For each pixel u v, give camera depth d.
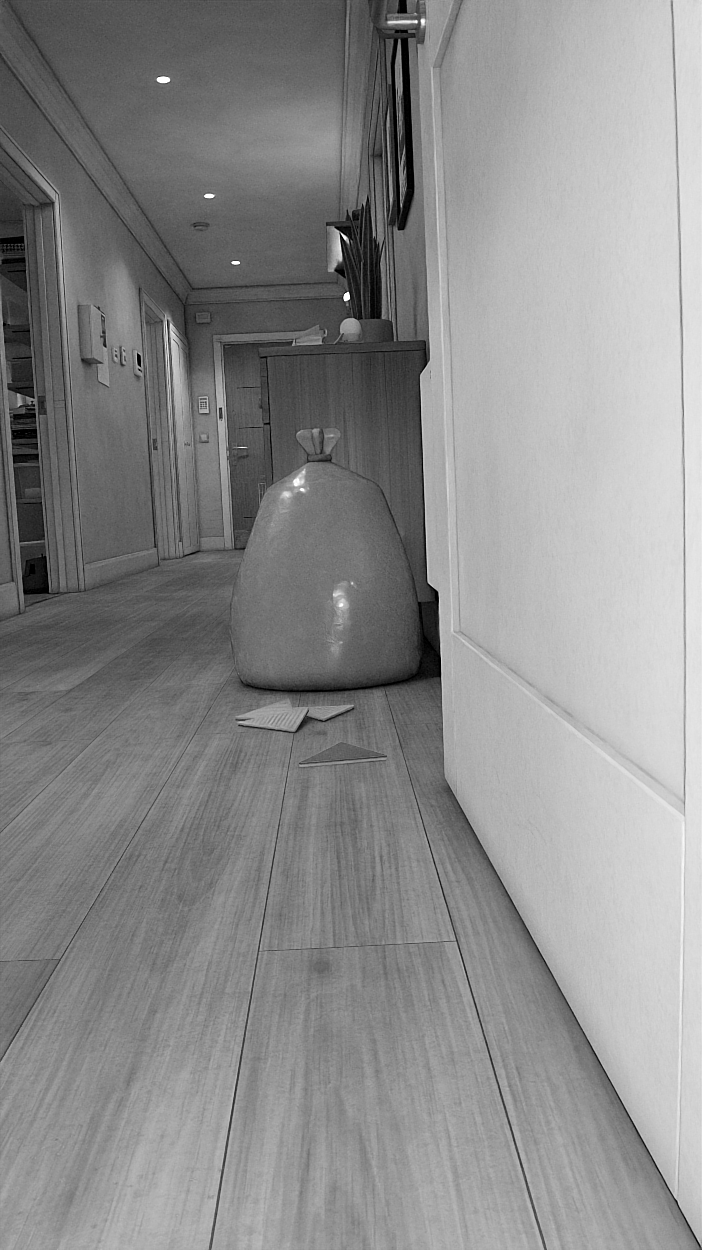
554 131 0.688
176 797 1.362
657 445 0.529
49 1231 0.527
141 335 7.337
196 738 1.715
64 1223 0.533
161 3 4.062
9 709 2.050
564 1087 0.645
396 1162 0.577
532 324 0.787
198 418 9.781
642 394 0.547
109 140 5.585
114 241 6.483
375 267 2.869
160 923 0.941
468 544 1.145
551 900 0.777
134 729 1.808
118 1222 0.533
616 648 0.619
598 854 0.641
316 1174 0.569
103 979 0.829
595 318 0.623
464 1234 0.514
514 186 0.818
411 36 2.278
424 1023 0.737
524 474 0.845
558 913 0.756
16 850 1.166
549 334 0.737
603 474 0.626
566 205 0.671
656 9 0.486
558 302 0.707
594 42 0.587
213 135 5.603
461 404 1.141
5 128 4.240
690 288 0.445
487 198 0.930
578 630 0.703
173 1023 0.752
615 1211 0.525
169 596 4.690
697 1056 0.481
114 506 6.188
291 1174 0.570
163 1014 0.766
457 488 1.202
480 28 0.911
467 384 1.095
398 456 2.462
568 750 0.705
